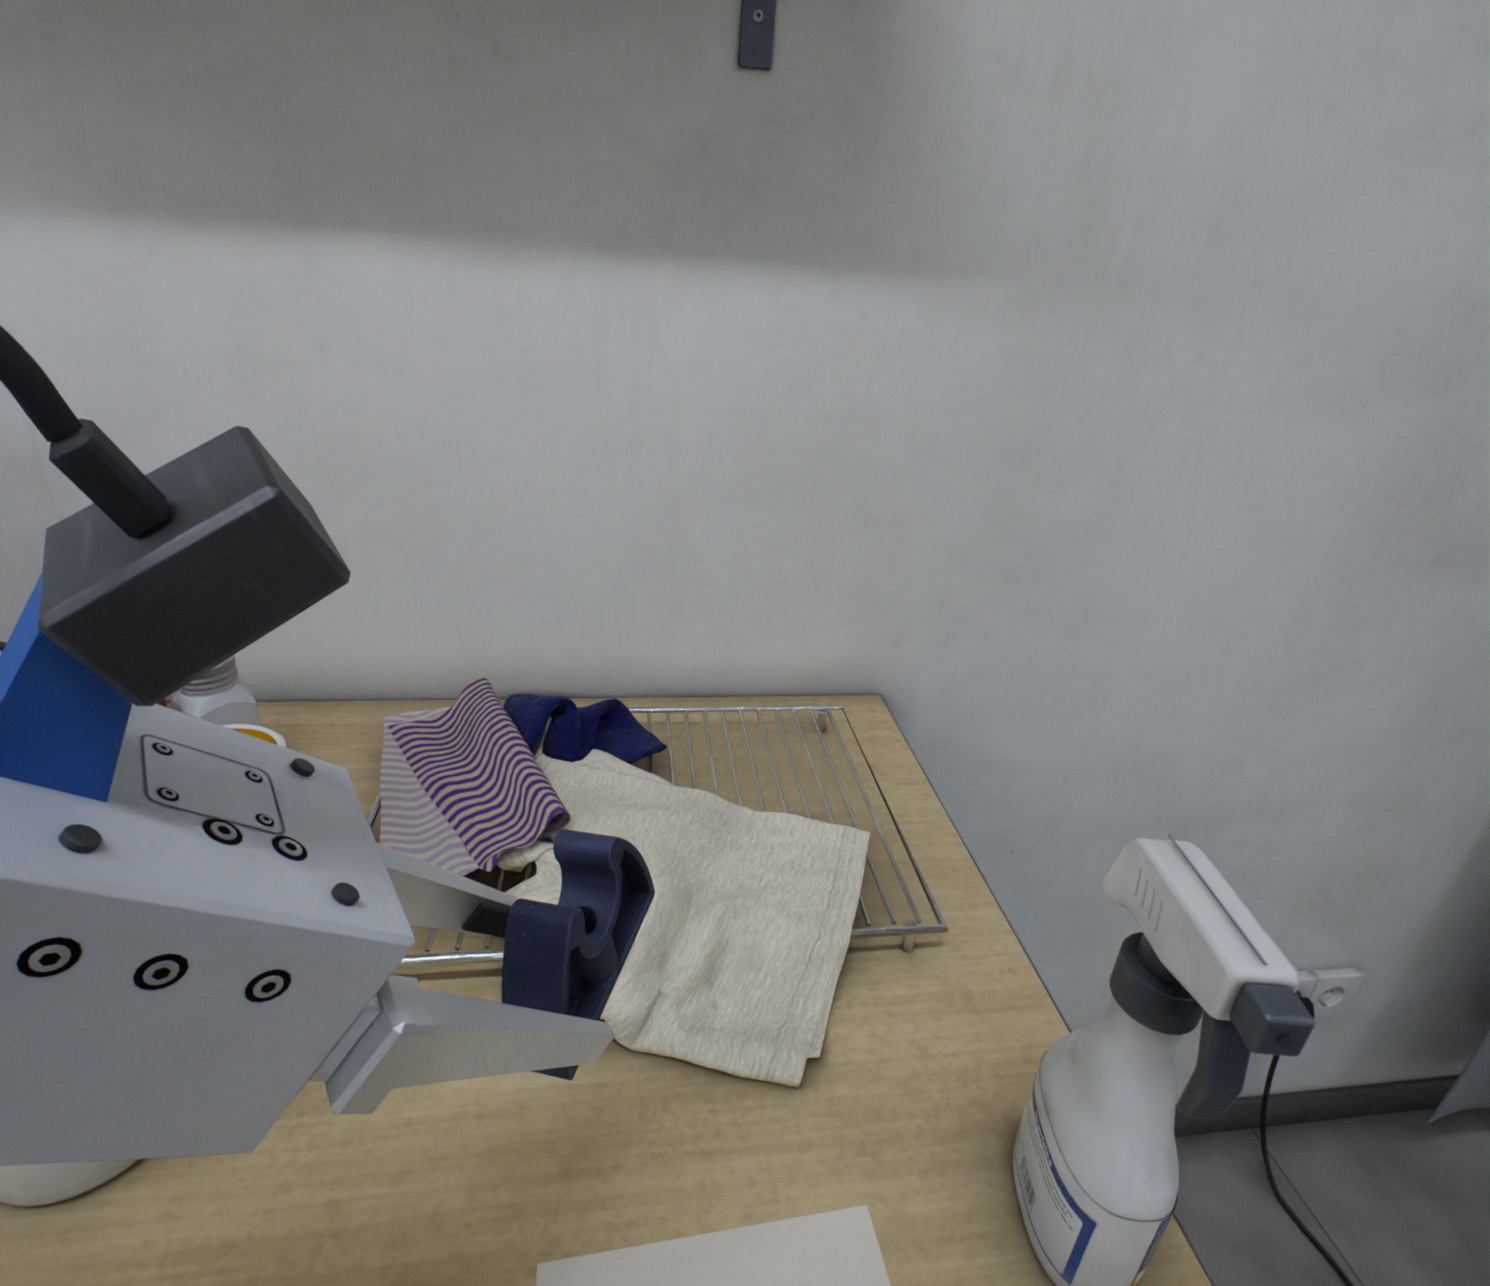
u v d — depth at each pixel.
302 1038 0.173
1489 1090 1.142
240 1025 0.162
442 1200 0.357
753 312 0.644
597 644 0.749
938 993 0.479
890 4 0.569
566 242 0.604
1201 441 0.749
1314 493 0.791
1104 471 0.748
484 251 0.599
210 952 0.151
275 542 0.140
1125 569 0.797
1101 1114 0.315
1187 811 0.953
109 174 0.547
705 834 0.538
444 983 0.461
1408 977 1.160
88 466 0.126
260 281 0.586
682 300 0.633
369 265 0.592
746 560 0.735
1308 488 0.788
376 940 0.174
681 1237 0.351
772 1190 0.371
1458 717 0.951
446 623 0.719
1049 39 0.593
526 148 0.575
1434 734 0.957
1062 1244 0.332
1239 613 0.840
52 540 0.147
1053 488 0.748
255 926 0.154
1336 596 0.849
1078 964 1.043
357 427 0.638
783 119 0.590
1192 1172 1.190
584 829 0.513
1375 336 0.730
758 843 0.552
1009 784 0.895
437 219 0.585
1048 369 0.699
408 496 0.667
